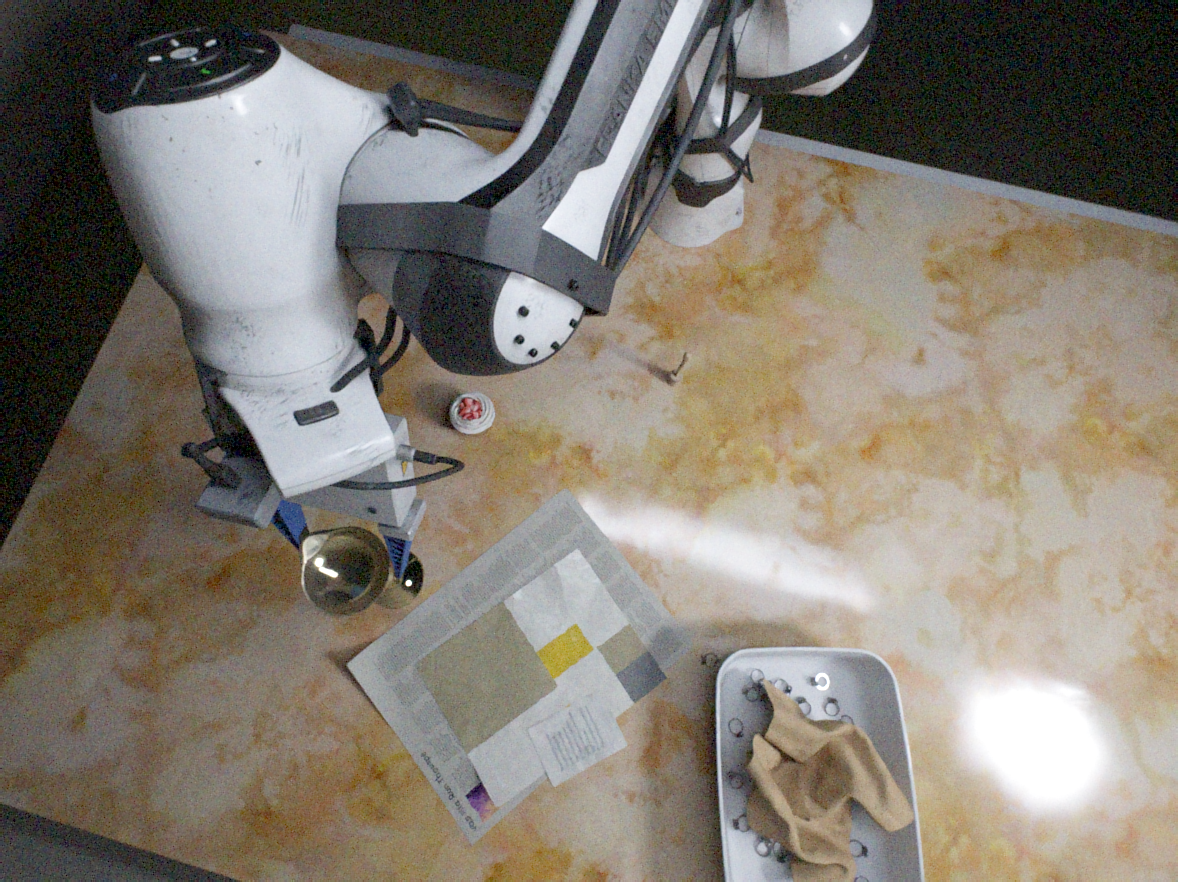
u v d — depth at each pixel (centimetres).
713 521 81.1
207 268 23.4
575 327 28.5
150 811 72.4
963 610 78.2
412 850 71.4
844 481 82.4
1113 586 79.0
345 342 30.1
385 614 78.1
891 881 68.3
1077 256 91.0
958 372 86.4
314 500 40.5
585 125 22.5
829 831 71.1
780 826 65.6
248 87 20.5
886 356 87.0
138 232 23.0
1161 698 75.6
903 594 78.7
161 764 73.7
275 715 75.0
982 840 71.7
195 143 20.3
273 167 22.2
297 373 28.6
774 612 78.1
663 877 70.7
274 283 24.8
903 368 86.5
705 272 90.3
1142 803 72.7
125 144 20.3
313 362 28.8
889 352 87.1
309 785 73.1
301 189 23.6
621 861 71.1
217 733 74.5
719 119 68.9
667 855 71.3
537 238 22.8
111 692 75.7
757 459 83.2
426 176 24.5
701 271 90.3
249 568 79.5
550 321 25.7
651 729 74.7
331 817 72.2
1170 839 71.7
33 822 104.4
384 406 85.1
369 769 73.5
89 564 79.6
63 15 192.1
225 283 24.0
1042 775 73.4
